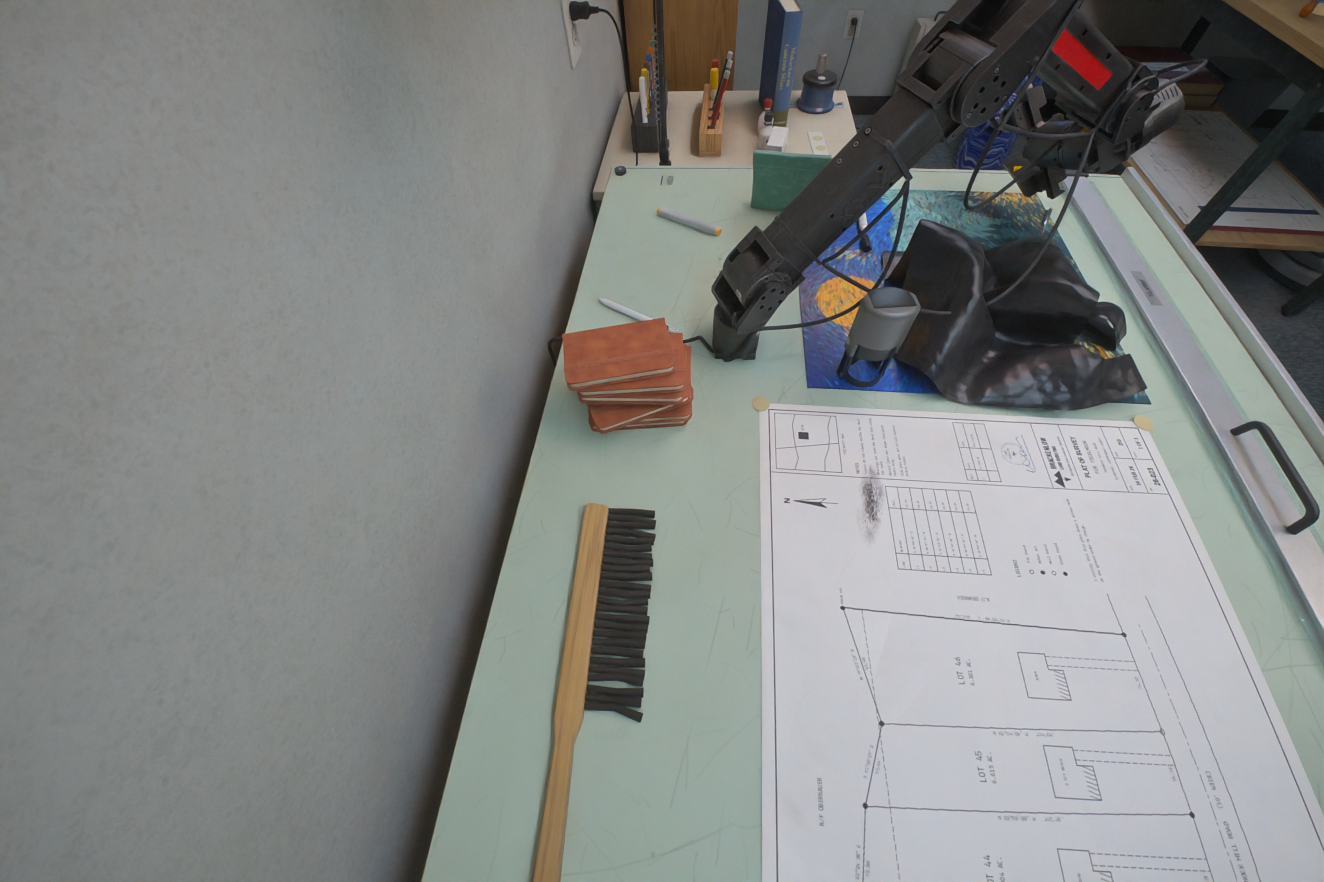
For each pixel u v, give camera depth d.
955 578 0.473
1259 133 2.558
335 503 0.375
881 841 0.367
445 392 0.530
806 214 0.511
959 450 0.550
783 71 1.034
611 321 0.692
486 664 0.455
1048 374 0.553
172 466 0.252
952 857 0.358
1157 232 0.737
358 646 0.407
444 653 0.552
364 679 0.416
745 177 0.871
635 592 0.478
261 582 0.311
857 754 0.400
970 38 0.426
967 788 0.381
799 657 0.443
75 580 0.209
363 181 0.385
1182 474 0.517
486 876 0.368
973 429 0.564
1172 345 0.602
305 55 0.319
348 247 0.374
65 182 0.198
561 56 0.832
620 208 0.840
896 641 0.446
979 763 0.390
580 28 0.928
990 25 0.432
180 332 0.253
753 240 0.547
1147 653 0.425
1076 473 0.525
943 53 0.433
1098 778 0.378
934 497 0.521
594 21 1.022
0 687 0.182
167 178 0.240
